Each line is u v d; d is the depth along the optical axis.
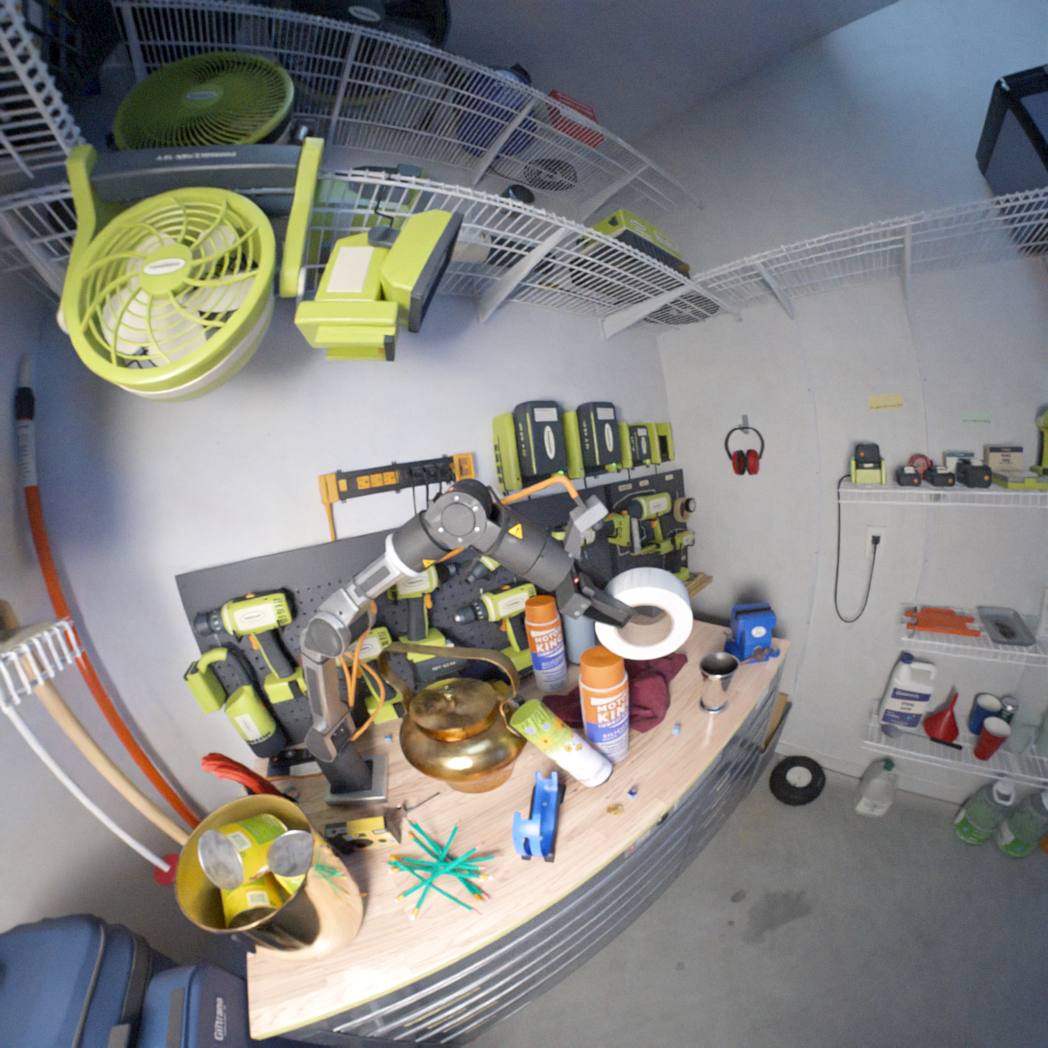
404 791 0.451
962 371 0.449
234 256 0.268
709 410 1.249
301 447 0.614
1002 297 0.273
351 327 0.311
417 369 0.770
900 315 0.566
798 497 1.014
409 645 0.514
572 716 0.643
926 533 0.621
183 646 0.414
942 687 0.530
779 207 0.740
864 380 0.733
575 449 0.977
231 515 0.515
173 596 0.413
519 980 0.216
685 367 1.288
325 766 0.408
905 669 0.591
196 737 0.388
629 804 0.406
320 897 0.142
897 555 0.717
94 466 0.285
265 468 0.564
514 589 0.839
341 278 0.294
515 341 0.936
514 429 0.855
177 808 0.255
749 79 0.513
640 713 0.628
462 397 0.848
